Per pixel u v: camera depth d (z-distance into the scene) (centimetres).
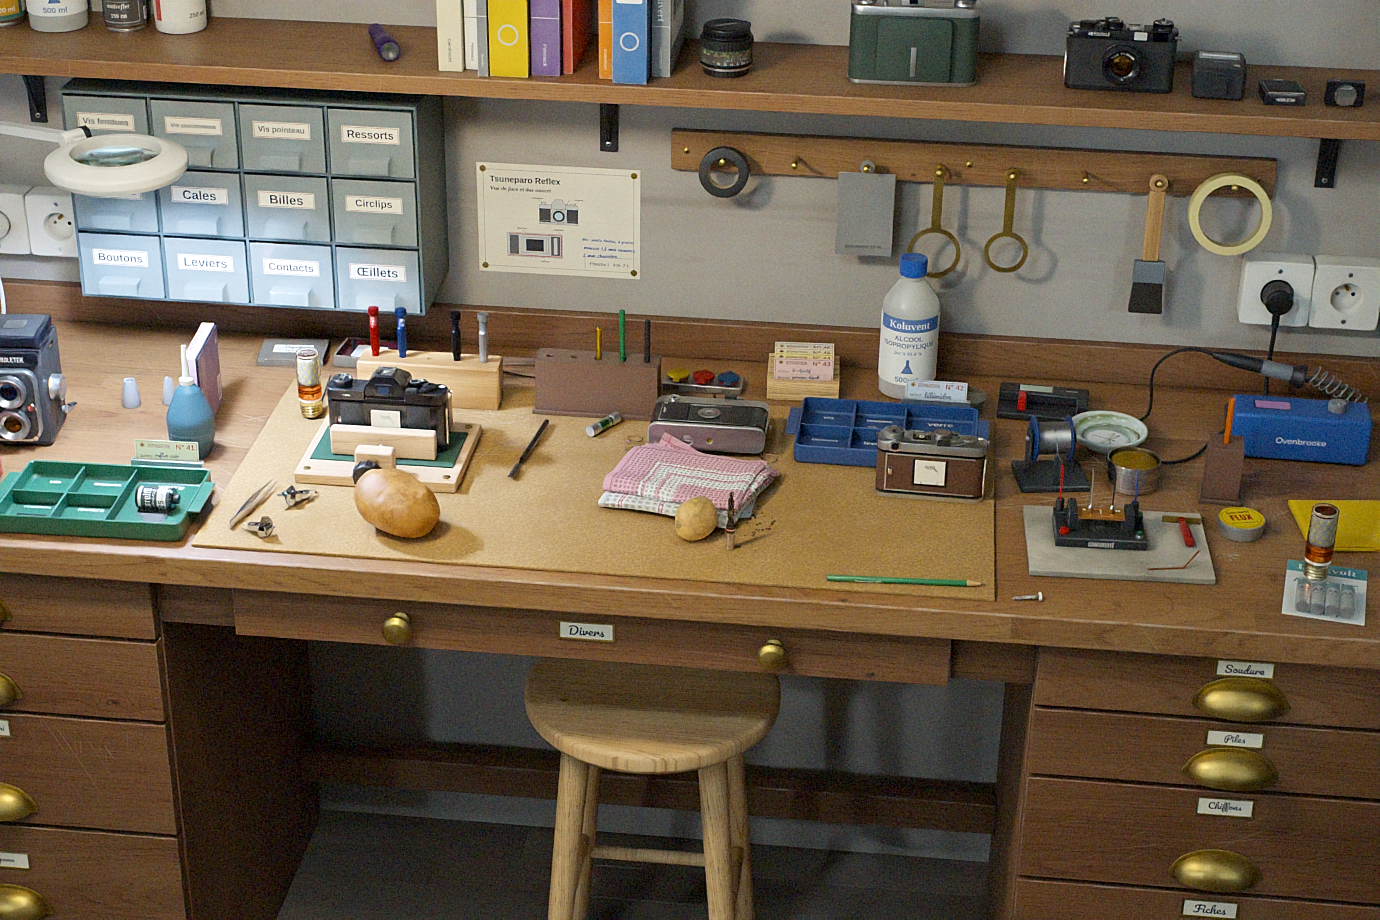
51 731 270.4
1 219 301.8
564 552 255.5
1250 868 258.9
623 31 265.5
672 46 271.1
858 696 325.6
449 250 301.5
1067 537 256.6
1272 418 275.1
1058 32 279.1
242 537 257.6
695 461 269.3
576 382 283.8
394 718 336.5
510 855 336.1
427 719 335.9
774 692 279.6
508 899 327.0
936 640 250.9
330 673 334.1
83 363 298.5
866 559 254.9
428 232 288.4
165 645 265.7
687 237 296.8
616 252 298.7
